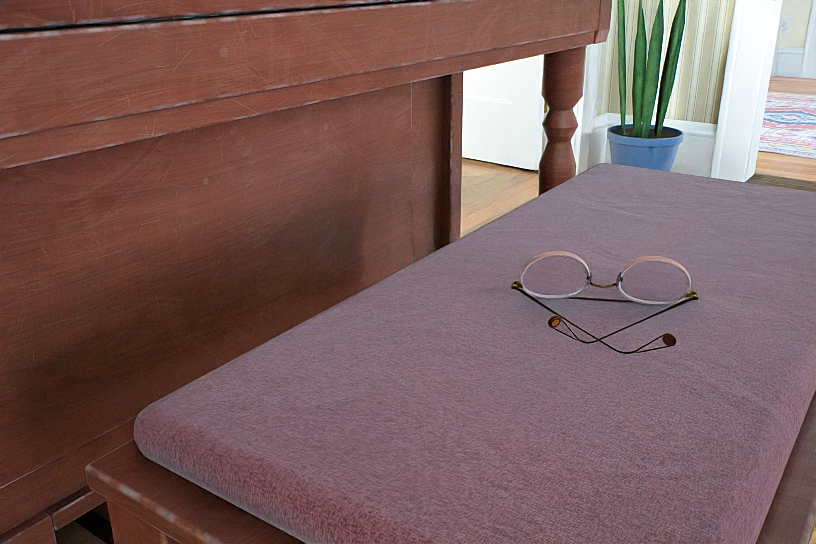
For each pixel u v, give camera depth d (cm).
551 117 124.8
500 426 42.9
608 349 51.3
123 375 93.1
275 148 105.8
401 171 131.2
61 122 50.3
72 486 91.4
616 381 47.4
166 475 44.5
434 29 82.0
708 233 72.8
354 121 118.3
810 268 64.3
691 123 280.8
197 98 58.7
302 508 37.7
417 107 132.4
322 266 119.4
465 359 50.2
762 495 38.2
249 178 103.0
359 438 41.9
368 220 126.5
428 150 138.0
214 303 102.6
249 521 40.8
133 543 46.5
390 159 127.9
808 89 470.1
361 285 128.8
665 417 43.6
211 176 97.6
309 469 39.4
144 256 91.9
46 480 88.4
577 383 47.2
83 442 90.4
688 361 49.6
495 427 42.8
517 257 67.4
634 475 38.7
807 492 42.6
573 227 74.8
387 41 76.0
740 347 51.4
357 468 39.4
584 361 49.8
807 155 309.1
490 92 293.7
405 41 78.3
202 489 43.3
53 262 82.5
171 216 93.9
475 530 35.1
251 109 64.1
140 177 89.1
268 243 108.6
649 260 54.7
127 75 53.5
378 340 52.8
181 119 58.5
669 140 258.6
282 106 66.9
